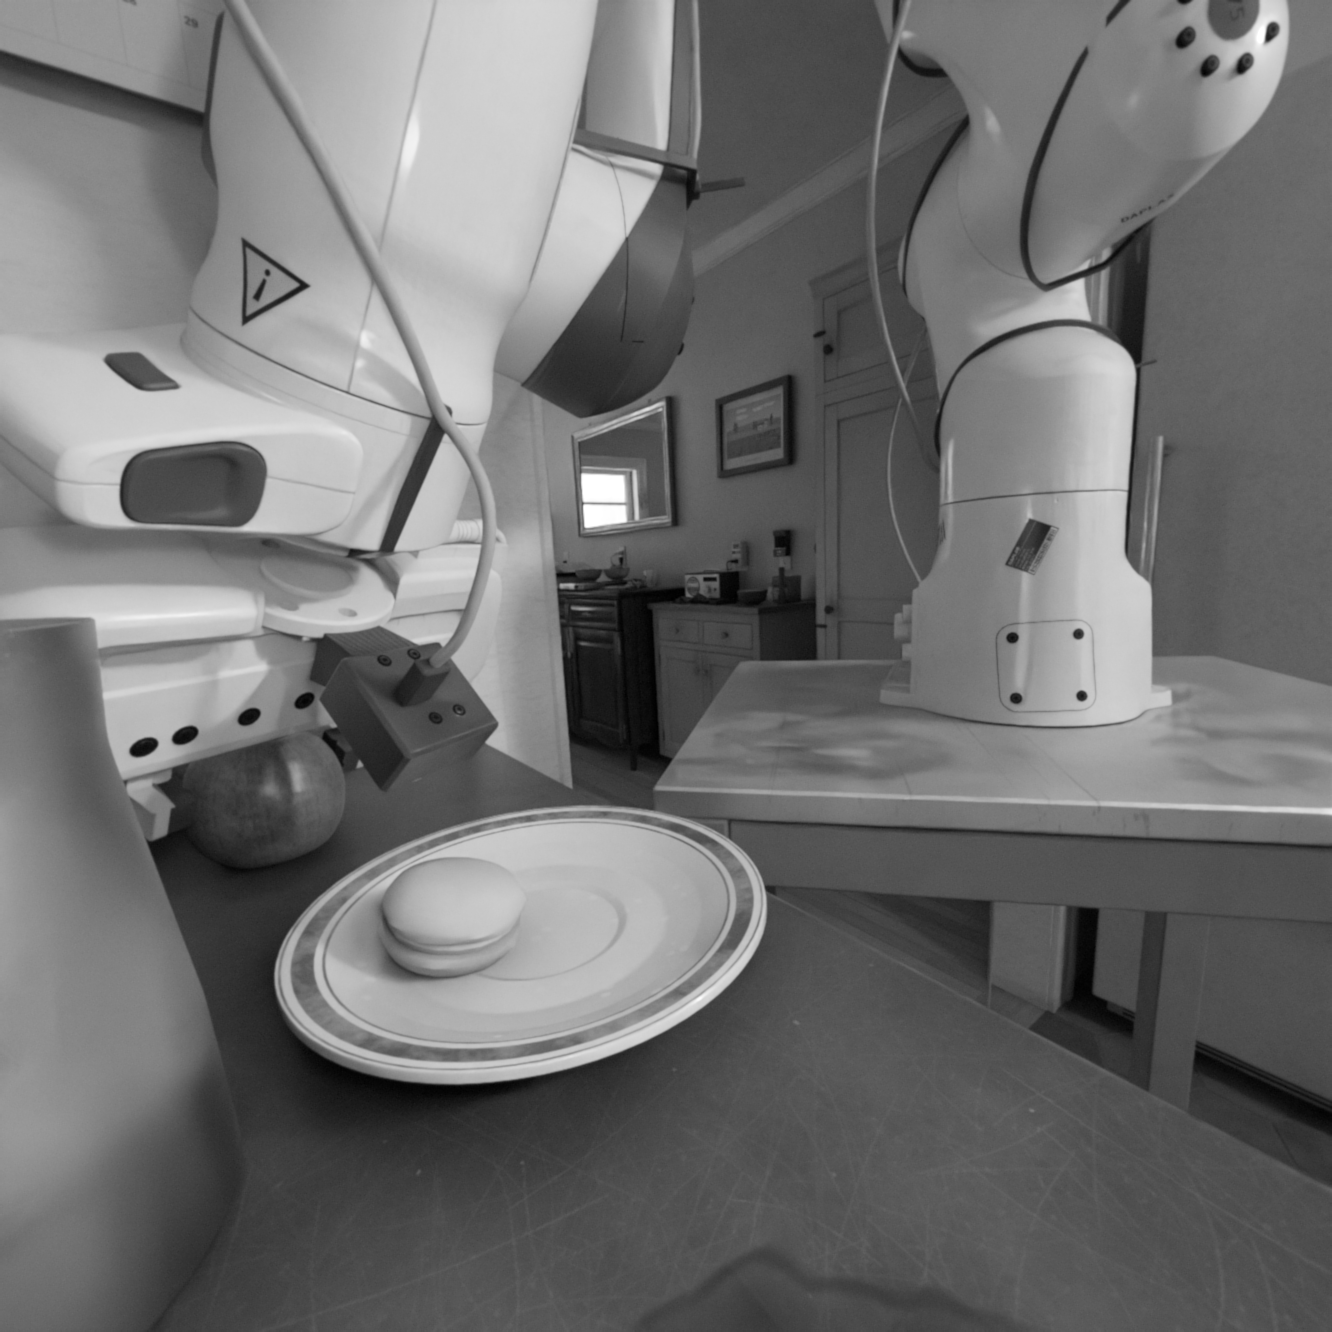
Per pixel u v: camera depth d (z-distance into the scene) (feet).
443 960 0.591
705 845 0.790
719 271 9.484
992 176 1.174
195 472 0.517
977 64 1.109
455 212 0.528
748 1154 0.438
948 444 1.381
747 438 9.461
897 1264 0.366
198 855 0.965
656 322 0.866
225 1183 0.414
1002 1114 0.459
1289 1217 0.379
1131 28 0.909
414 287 0.553
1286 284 3.180
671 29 0.910
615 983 0.586
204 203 1.302
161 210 1.263
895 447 6.309
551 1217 0.402
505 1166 0.438
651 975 0.580
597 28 0.970
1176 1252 0.364
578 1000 0.565
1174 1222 0.380
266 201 0.508
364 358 0.564
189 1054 0.394
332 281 0.534
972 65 1.117
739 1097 0.485
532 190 0.567
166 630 0.592
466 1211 0.409
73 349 0.536
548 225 0.626
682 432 10.684
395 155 0.490
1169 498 3.685
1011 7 1.051
